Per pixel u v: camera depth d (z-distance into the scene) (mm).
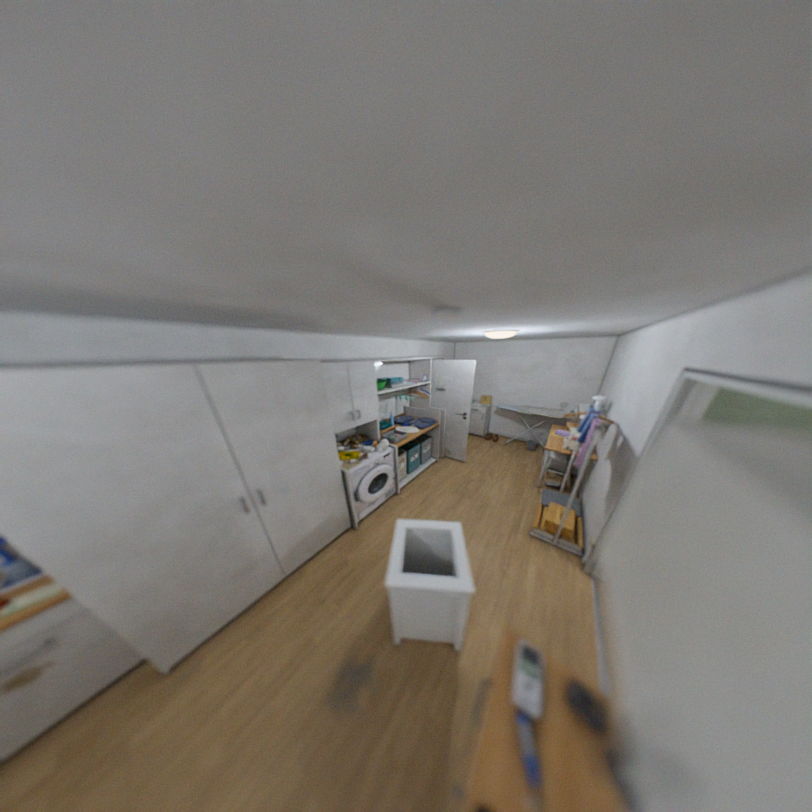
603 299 808
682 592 221
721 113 175
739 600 166
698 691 177
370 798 785
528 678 619
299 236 350
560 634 1233
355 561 1680
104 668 1010
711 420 2510
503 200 272
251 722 950
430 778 821
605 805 453
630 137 194
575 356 3069
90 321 1006
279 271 497
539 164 220
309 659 1144
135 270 482
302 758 864
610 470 1631
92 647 964
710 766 154
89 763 859
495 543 1823
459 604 1009
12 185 239
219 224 316
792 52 139
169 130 183
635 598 296
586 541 1727
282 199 266
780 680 130
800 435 274
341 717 961
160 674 1096
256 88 155
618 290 688
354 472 1826
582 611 1341
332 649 1182
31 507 683
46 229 323
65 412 693
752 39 133
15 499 659
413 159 213
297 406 1308
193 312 963
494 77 150
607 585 389
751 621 154
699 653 185
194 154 205
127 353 1110
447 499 2375
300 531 1534
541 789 471
